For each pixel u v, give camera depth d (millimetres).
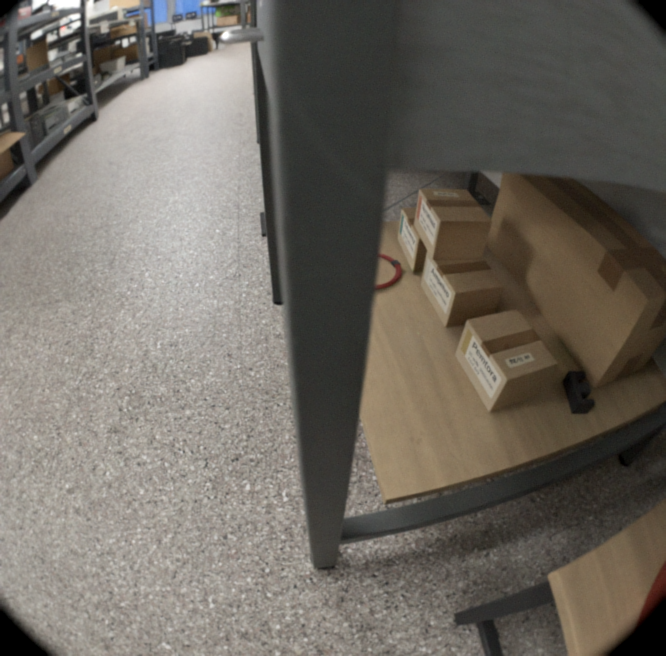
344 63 96
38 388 754
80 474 620
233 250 1137
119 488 612
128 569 502
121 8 2911
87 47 2055
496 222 784
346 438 235
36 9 1236
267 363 839
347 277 150
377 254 145
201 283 1028
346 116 107
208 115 2236
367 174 122
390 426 520
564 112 155
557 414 524
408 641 440
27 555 466
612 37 122
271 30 90
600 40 125
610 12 110
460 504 455
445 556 546
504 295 718
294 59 93
